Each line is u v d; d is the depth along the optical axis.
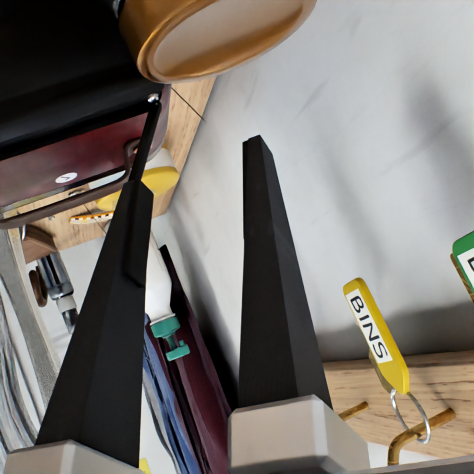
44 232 0.680
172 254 0.935
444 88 0.241
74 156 0.256
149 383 1.467
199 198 0.661
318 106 0.342
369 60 0.281
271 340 0.118
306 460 0.098
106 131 0.244
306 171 0.386
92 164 0.274
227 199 0.566
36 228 0.646
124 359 0.147
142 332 0.157
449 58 0.233
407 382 0.278
